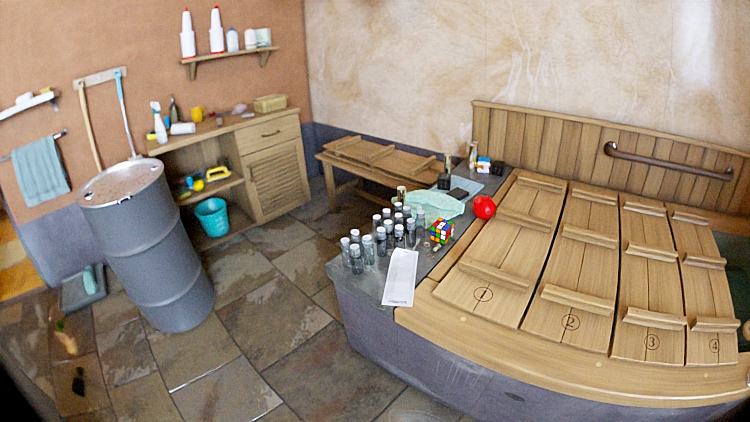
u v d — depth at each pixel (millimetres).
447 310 608
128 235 699
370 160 1611
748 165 494
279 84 2074
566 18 1019
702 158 697
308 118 2350
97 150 1060
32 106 642
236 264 1377
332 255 1514
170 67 1397
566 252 722
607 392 273
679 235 616
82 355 409
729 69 535
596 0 906
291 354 878
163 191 902
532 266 698
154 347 706
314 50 2142
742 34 437
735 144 557
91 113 1008
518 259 736
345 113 2090
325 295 1222
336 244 1610
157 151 1087
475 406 561
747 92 474
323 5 1951
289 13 2011
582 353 397
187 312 887
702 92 664
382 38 1694
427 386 682
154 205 823
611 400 262
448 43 1429
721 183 621
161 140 1156
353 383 769
